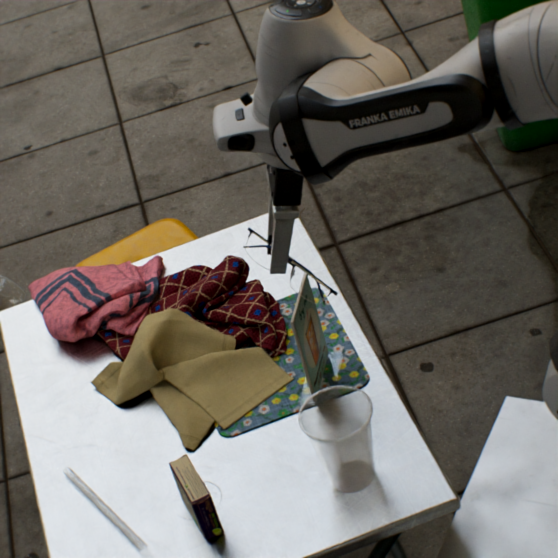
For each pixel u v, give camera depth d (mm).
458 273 2893
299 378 1942
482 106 1292
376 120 1347
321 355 1923
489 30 1307
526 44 1273
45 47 4126
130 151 3566
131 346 2005
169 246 2641
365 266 2982
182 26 4026
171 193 3382
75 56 4038
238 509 1783
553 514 1755
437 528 2390
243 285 2091
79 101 3829
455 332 2761
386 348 2769
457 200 3087
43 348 2132
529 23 1279
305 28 1447
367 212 3130
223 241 2236
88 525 1823
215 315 2030
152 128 3626
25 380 2083
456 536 1764
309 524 1736
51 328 2114
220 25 3974
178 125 3608
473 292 2837
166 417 1948
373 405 1871
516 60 1278
